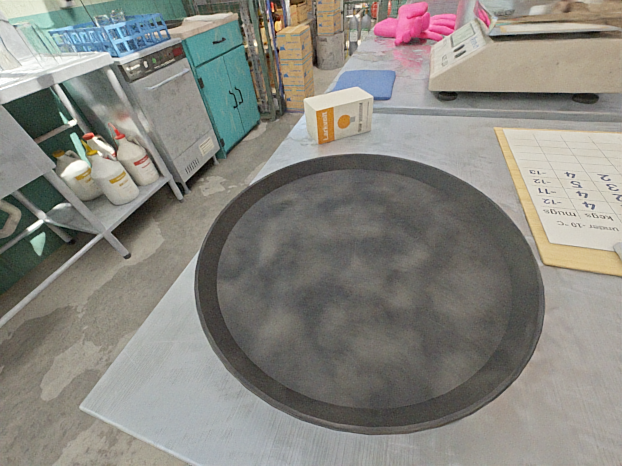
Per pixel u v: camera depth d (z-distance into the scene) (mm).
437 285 263
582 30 434
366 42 1025
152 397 219
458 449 179
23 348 1189
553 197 332
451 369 210
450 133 477
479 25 598
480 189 363
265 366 224
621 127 440
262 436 194
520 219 318
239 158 2211
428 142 462
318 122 462
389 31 1021
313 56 3952
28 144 1019
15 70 1158
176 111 1646
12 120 967
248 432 196
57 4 1453
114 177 1412
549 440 178
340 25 3572
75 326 1243
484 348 218
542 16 438
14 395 1051
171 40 1544
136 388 225
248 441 193
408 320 241
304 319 250
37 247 1536
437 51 652
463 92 601
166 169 1668
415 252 293
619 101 504
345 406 199
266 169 449
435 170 369
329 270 287
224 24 1928
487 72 513
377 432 172
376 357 221
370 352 224
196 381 224
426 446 182
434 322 237
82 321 1258
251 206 376
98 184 1414
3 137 952
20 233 1421
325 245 313
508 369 193
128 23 1324
